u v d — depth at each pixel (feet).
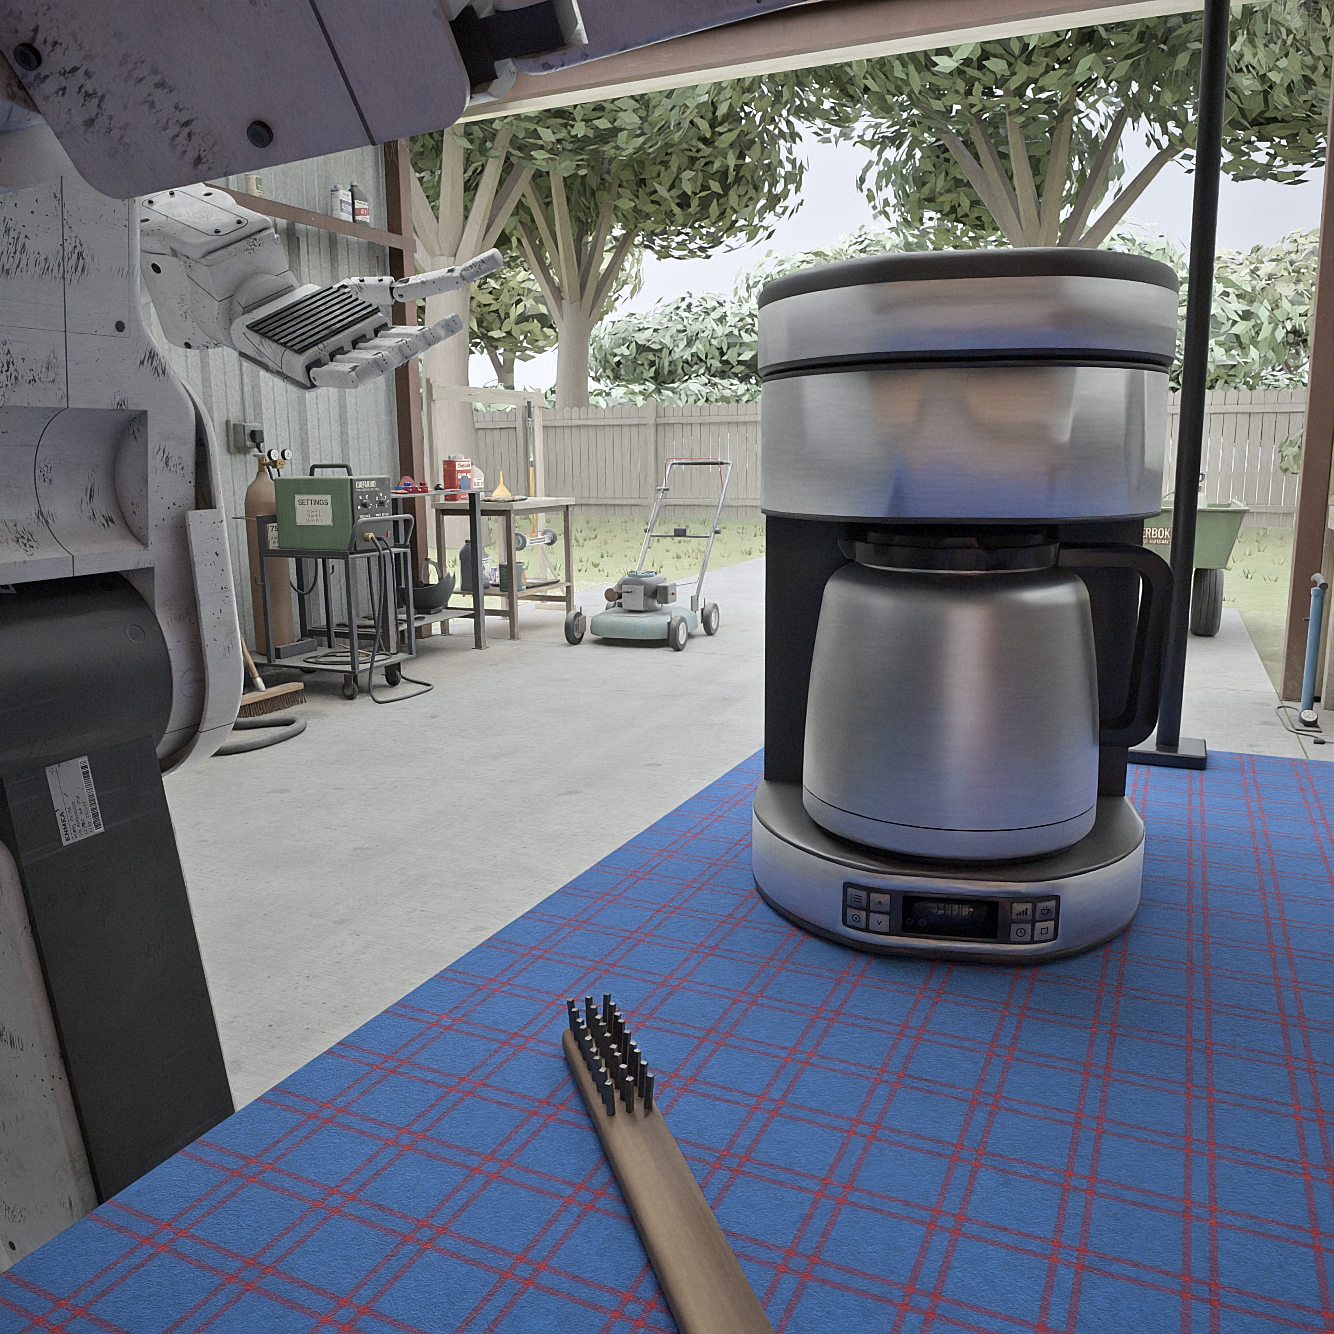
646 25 0.581
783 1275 1.112
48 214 1.767
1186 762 2.860
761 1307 1.025
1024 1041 1.552
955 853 1.756
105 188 0.666
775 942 1.882
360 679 17.012
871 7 15.760
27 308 1.766
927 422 1.649
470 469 20.944
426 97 0.590
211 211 2.541
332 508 15.222
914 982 1.732
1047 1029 1.583
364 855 9.486
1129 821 1.995
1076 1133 1.338
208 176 0.648
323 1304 1.077
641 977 1.761
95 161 0.653
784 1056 1.524
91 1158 1.938
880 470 1.684
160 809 2.131
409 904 8.436
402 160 19.195
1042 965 1.782
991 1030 1.584
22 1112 1.959
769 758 2.268
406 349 2.235
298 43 0.579
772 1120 1.376
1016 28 15.870
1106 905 1.818
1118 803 2.097
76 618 1.969
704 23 0.581
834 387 1.717
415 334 2.288
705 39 16.835
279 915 8.248
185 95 0.612
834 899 1.844
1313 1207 1.194
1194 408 2.770
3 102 0.618
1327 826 2.412
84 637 1.964
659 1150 1.256
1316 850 2.269
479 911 8.296
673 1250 1.095
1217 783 2.737
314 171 17.857
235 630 2.219
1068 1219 1.186
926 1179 1.258
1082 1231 1.167
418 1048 1.554
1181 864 2.206
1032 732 1.732
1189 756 2.855
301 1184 1.260
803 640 2.208
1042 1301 1.070
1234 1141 1.315
